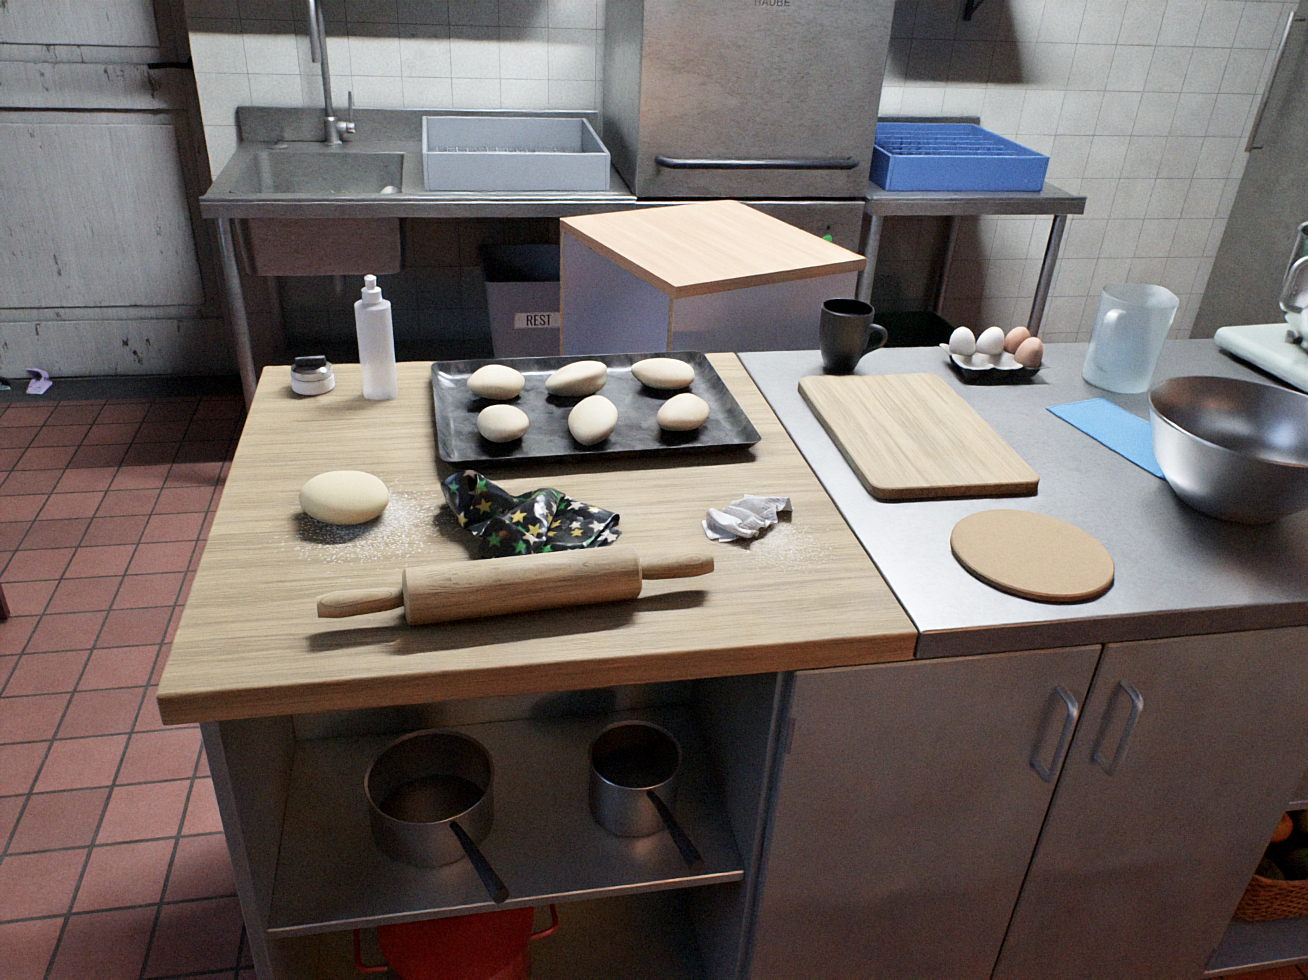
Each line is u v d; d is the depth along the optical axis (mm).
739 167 2729
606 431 1413
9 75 3131
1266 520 1318
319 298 3466
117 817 1969
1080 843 1382
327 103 3105
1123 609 1159
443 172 2728
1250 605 1181
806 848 1282
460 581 1055
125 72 3184
